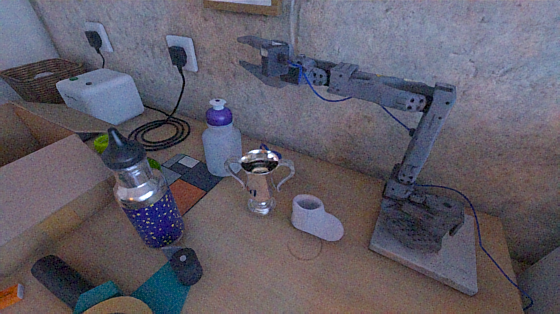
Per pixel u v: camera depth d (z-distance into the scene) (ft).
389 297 1.163
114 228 1.427
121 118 2.281
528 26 1.021
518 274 1.594
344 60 1.464
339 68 1.103
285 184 1.750
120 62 2.511
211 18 1.713
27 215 1.025
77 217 1.412
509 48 1.088
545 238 1.517
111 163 0.947
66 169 1.178
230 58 1.834
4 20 2.511
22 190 1.054
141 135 2.163
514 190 1.439
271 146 2.112
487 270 1.277
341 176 1.831
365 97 1.066
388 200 1.352
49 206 1.078
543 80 1.096
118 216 1.495
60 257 1.277
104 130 1.407
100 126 1.470
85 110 2.063
